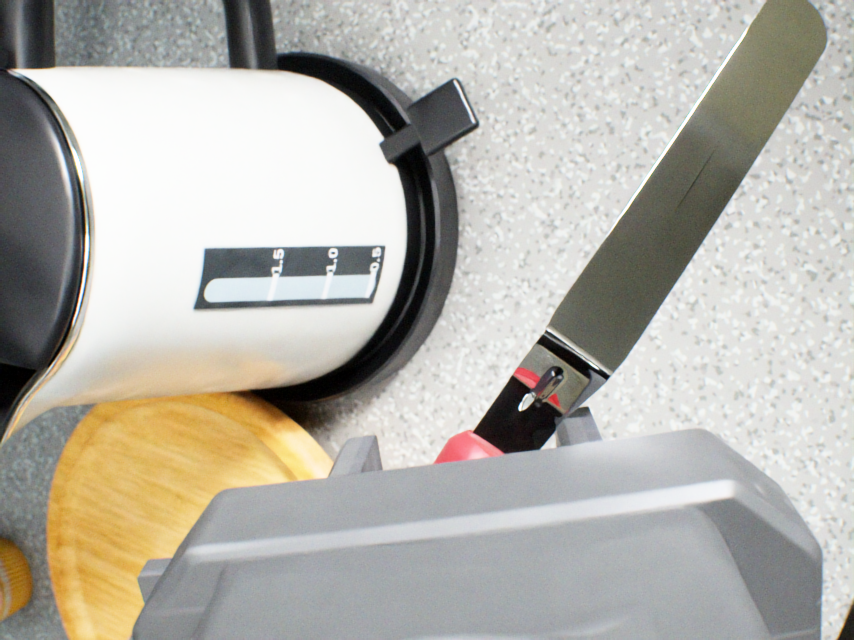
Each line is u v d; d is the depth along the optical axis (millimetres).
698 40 409
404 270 453
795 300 401
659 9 415
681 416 429
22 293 303
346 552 152
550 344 215
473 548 147
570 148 442
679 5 411
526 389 225
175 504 536
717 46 405
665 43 416
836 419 397
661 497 149
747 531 149
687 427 429
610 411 445
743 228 408
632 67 424
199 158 345
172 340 350
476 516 152
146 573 175
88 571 580
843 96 382
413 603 135
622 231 218
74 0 583
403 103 462
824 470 401
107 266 309
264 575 148
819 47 228
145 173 321
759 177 403
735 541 150
